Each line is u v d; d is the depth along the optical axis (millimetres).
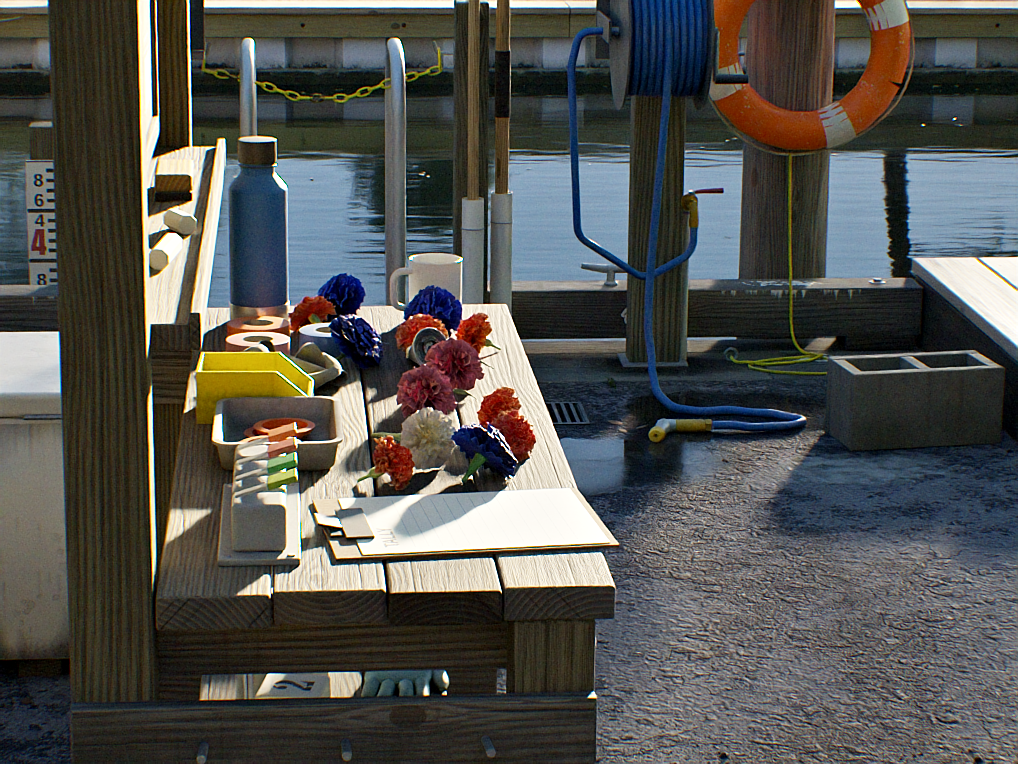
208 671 2864
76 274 2655
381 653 2876
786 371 7116
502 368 3721
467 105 6990
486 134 7013
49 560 4736
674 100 7034
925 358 6530
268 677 3576
